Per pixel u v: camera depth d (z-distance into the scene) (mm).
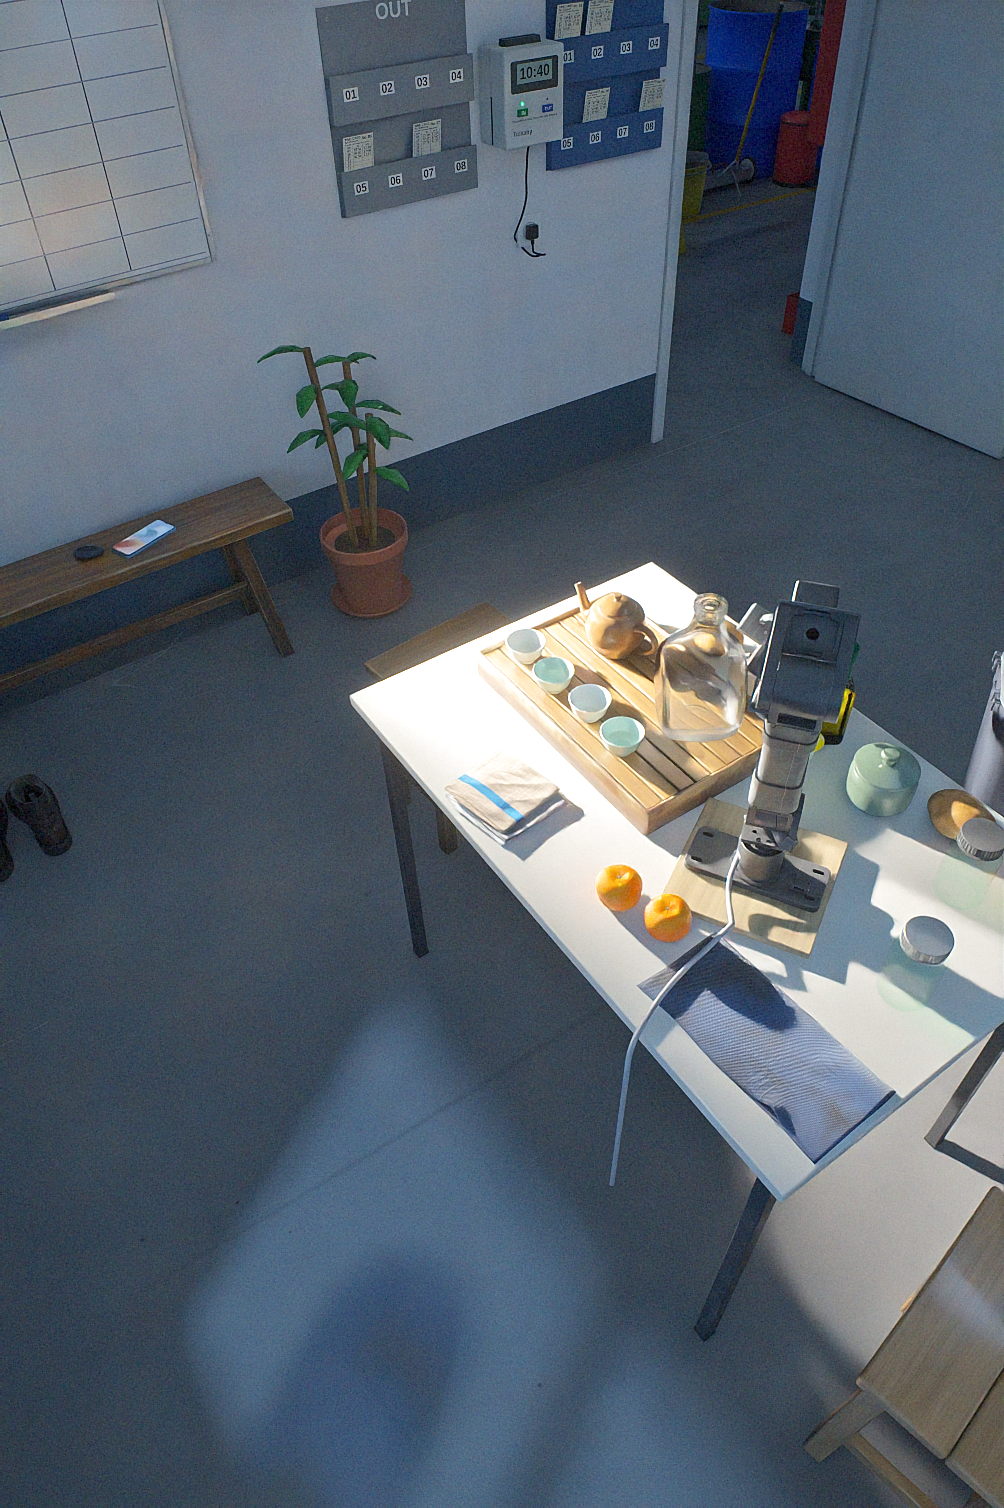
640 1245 1734
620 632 1575
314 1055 2011
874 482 3485
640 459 3635
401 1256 1733
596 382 3405
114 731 2701
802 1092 1148
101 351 2438
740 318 4518
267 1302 1683
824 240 3752
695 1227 1752
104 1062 2010
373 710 1632
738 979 1256
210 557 2961
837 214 3640
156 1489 1491
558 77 2546
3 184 2099
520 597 3066
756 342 4330
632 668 1615
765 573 3119
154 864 2371
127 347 2468
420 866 2344
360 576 2891
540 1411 1557
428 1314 1664
